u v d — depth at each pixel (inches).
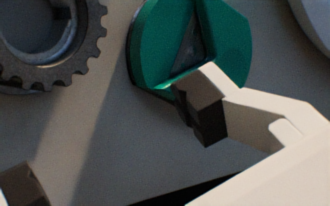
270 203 5.55
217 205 5.64
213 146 12.49
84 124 10.48
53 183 10.22
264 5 13.03
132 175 11.25
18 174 6.80
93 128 10.60
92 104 10.54
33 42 9.74
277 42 13.41
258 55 13.07
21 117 9.73
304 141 5.97
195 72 7.36
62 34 9.54
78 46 9.40
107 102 10.74
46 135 10.04
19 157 9.78
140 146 11.30
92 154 10.65
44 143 10.03
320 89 14.53
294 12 13.33
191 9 11.13
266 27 13.14
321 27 13.24
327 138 5.93
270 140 6.62
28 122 9.82
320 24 13.21
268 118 6.76
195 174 12.25
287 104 6.69
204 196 5.77
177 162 11.91
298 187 5.61
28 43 9.69
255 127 7.02
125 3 10.77
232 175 65.11
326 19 13.32
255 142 7.25
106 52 10.62
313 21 13.06
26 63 8.84
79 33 9.54
